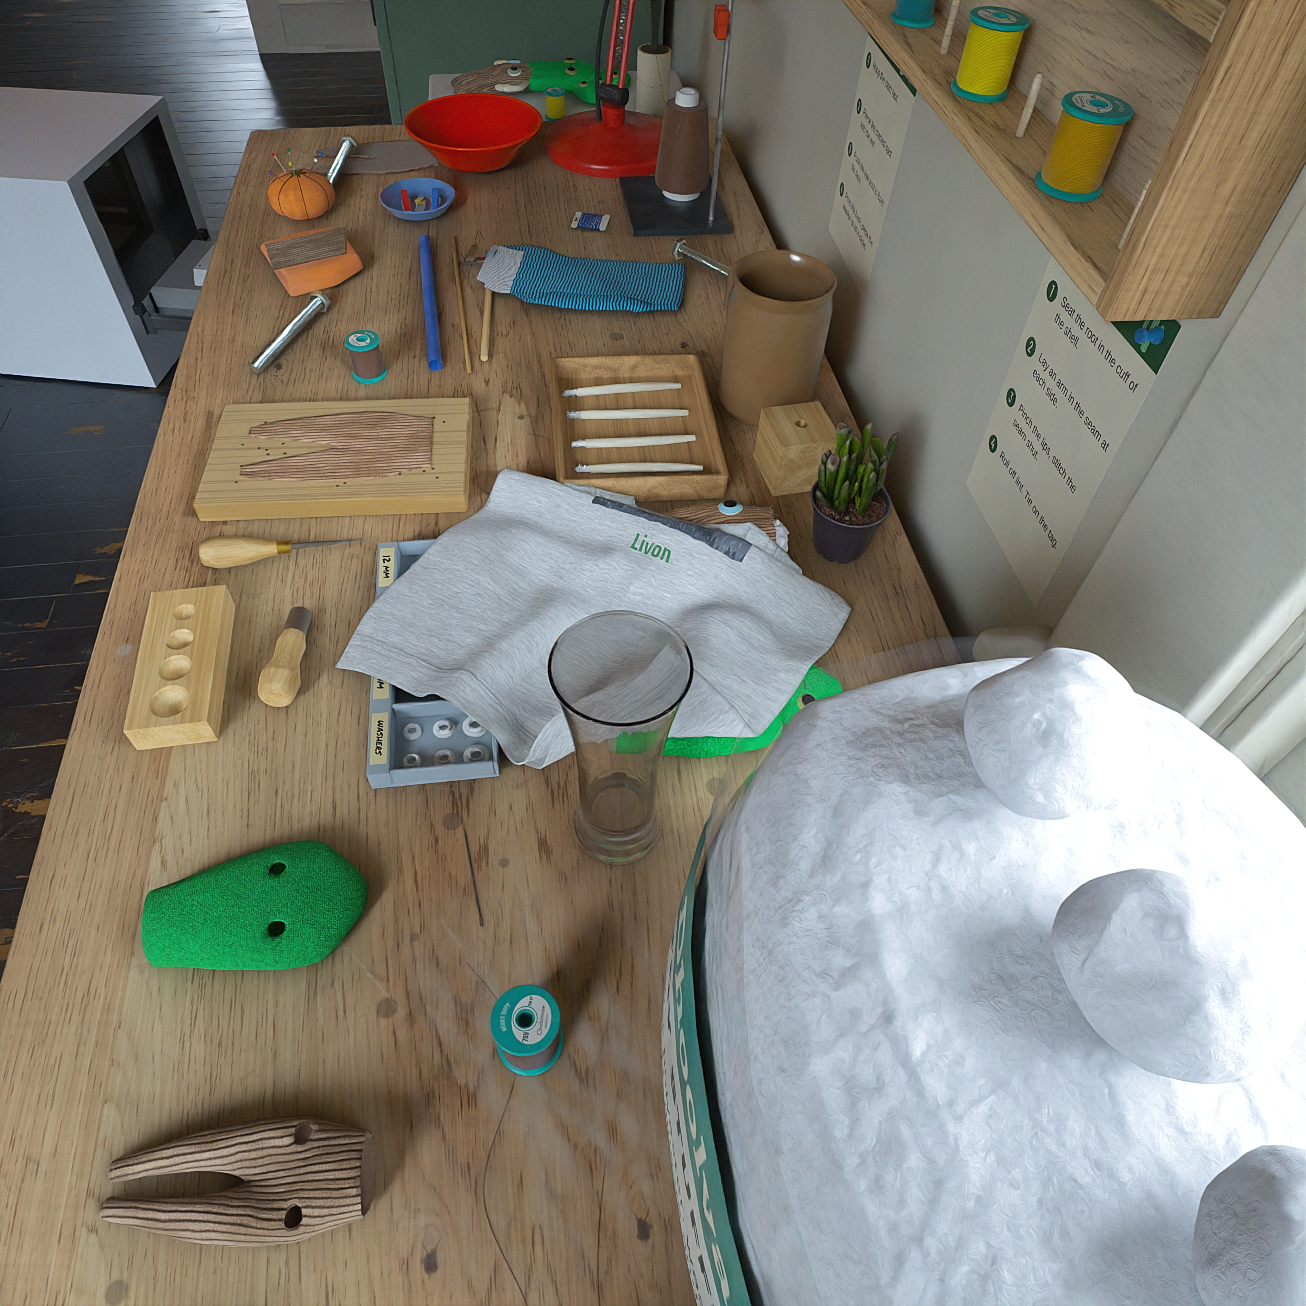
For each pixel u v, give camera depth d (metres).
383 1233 0.418
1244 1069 0.202
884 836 0.267
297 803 0.554
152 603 0.618
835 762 0.291
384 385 0.812
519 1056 0.441
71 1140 0.436
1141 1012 0.208
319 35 3.218
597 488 0.708
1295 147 0.350
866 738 0.294
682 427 0.784
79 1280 0.401
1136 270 0.386
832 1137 0.229
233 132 2.817
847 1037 0.237
